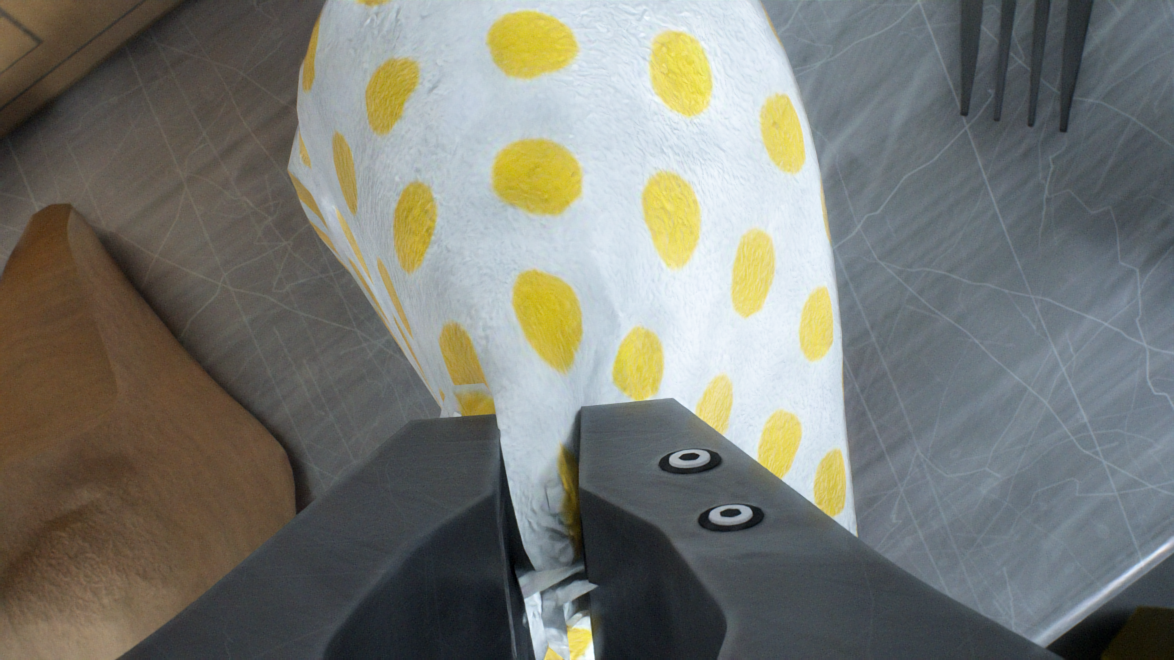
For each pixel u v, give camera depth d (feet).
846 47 1.611
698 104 0.872
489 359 0.802
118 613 1.449
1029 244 1.593
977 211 1.597
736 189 0.877
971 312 1.591
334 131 0.913
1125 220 1.591
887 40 1.610
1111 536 1.573
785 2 1.616
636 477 0.740
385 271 0.888
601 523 0.732
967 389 1.587
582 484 0.739
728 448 0.754
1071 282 1.589
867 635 0.627
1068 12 1.580
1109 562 1.571
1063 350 1.585
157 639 0.663
